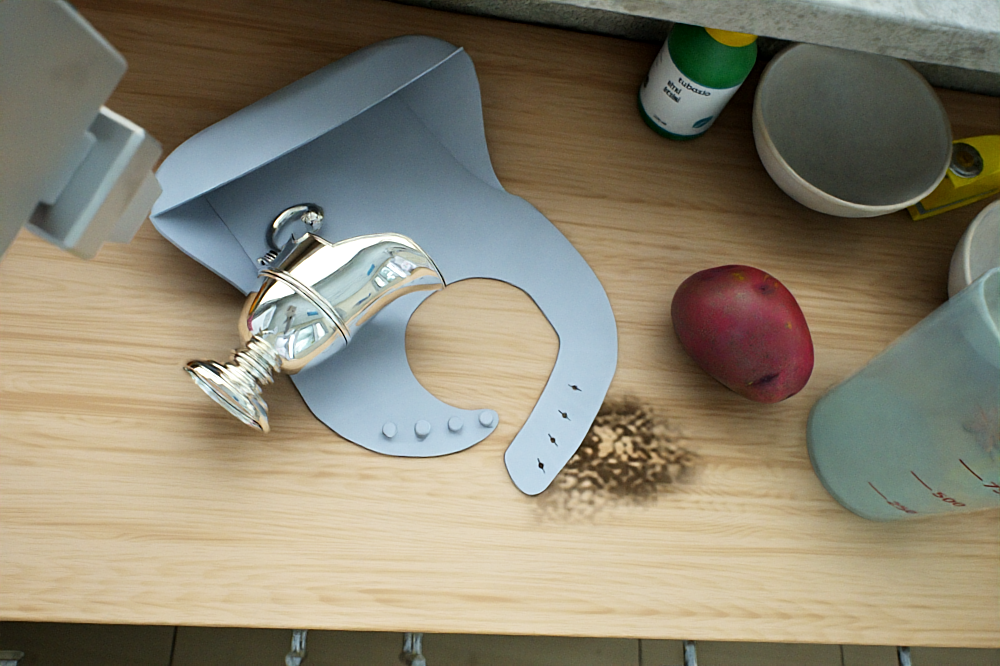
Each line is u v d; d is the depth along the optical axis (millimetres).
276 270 408
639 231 524
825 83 554
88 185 175
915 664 1296
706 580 457
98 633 1096
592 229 518
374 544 430
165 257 460
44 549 400
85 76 162
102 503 411
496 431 463
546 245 506
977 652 1322
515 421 467
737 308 439
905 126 543
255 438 436
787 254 540
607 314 498
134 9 509
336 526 429
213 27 515
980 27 429
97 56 162
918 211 560
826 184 553
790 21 424
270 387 447
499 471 455
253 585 412
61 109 160
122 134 177
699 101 508
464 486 449
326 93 468
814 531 479
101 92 168
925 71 608
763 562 467
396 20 543
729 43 471
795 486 486
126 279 451
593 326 494
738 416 494
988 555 495
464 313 483
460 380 469
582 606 439
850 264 547
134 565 405
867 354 526
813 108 561
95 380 431
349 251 415
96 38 159
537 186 521
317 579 419
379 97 474
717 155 556
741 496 477
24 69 147
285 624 409
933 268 559
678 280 518
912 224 568
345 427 445
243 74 508
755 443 490
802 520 480
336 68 477
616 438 474
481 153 508
